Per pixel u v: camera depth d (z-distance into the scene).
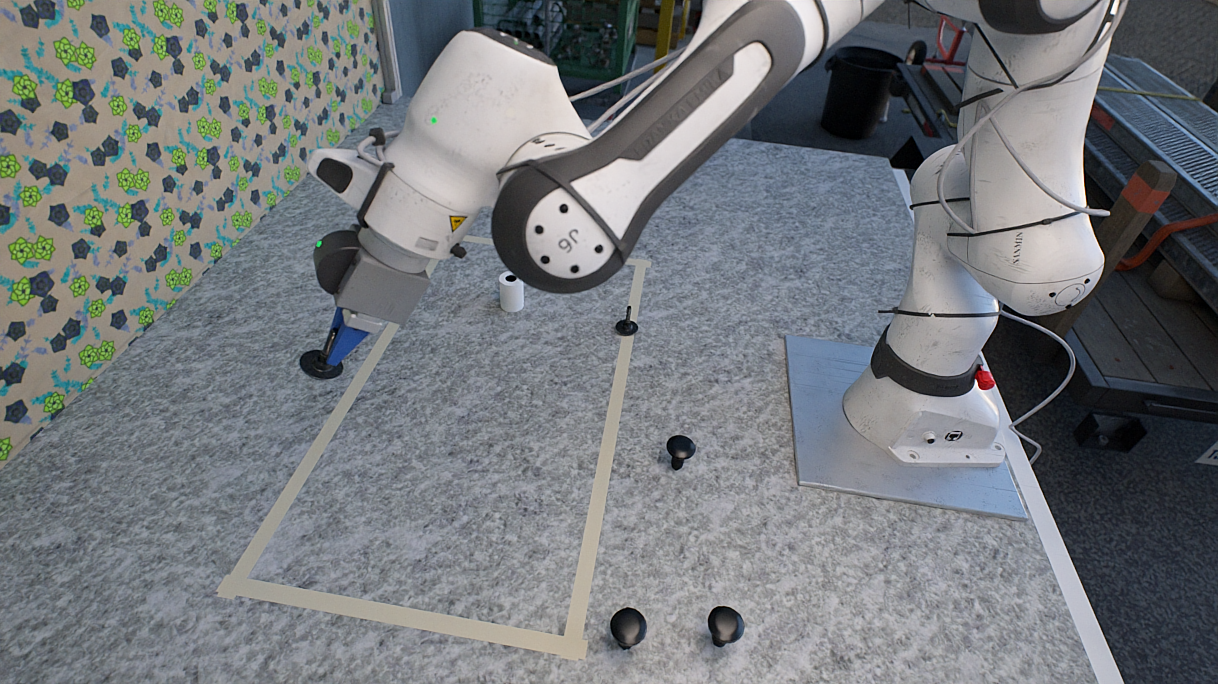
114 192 0.902
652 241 1.275
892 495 0.848
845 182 1.517
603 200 0.427
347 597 0.708
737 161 1.560
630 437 0.903
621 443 0.894
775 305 1.149
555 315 1.087
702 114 0.429
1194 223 1.987
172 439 0.848
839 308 1.155
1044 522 0.847
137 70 0.910
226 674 0.643
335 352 0.566
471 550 0.760
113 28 0.863
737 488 0.851
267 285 1.095
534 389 0.958
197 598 0.697
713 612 0.676
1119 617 1.715
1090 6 0.466
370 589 0.717
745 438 0.915
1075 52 0.552
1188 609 1.745
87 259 0.875
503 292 1.062
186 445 0.843
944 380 0.823
